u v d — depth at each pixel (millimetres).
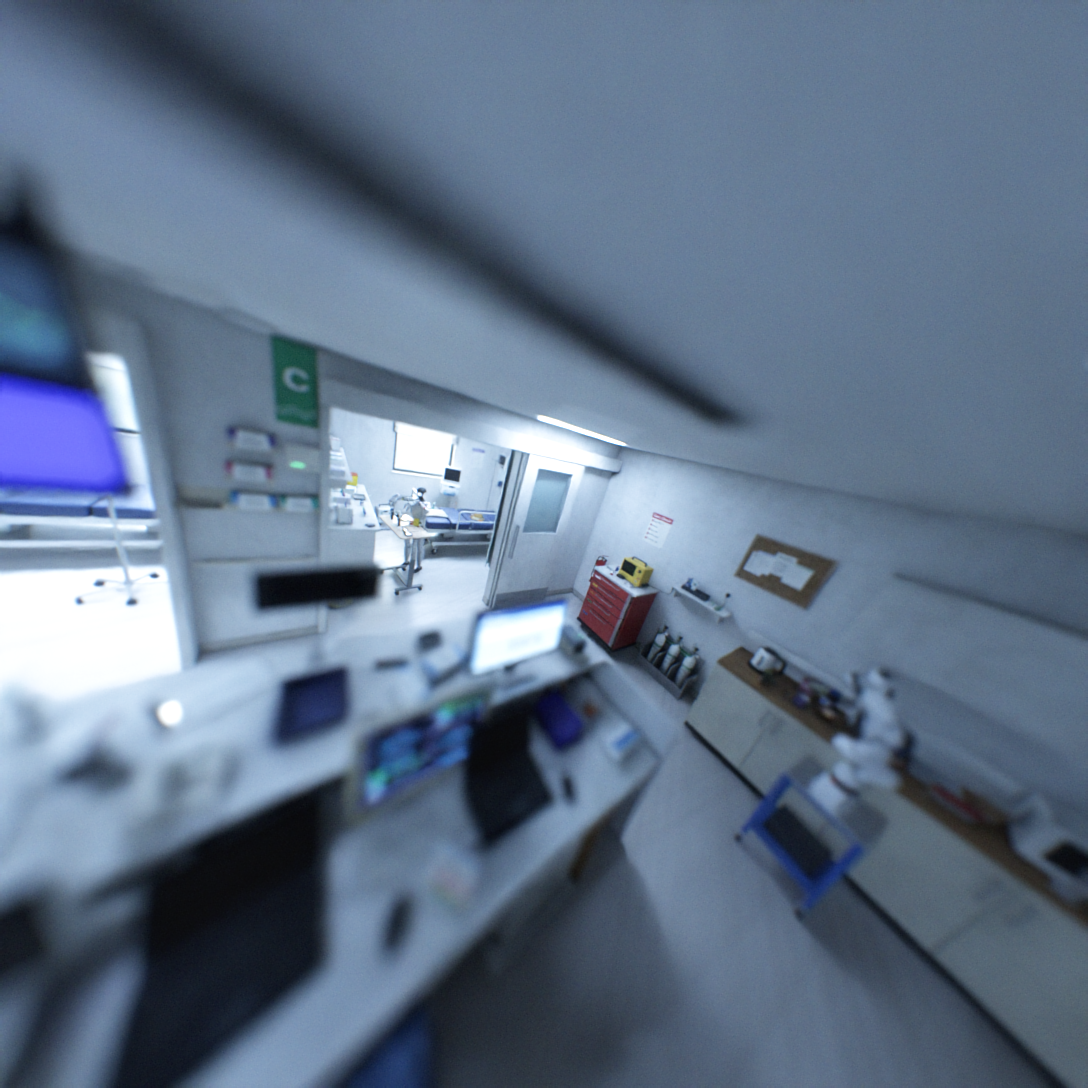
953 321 296
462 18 170
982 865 1744
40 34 280
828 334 356
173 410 1894
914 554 2231
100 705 1145
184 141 347
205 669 1340
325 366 2176
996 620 1826
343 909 995
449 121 224
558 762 1575
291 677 1342
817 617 2622
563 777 1494
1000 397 418
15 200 623
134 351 1656
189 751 1026
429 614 3612
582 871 1748
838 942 1889
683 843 2098
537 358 777
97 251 1129
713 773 2641
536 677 1751
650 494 3901
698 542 3406
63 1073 748
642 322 434
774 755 2416
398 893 1049
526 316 481
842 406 573
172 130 336
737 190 216
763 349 426
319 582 1343
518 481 3445
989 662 1844
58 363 642
